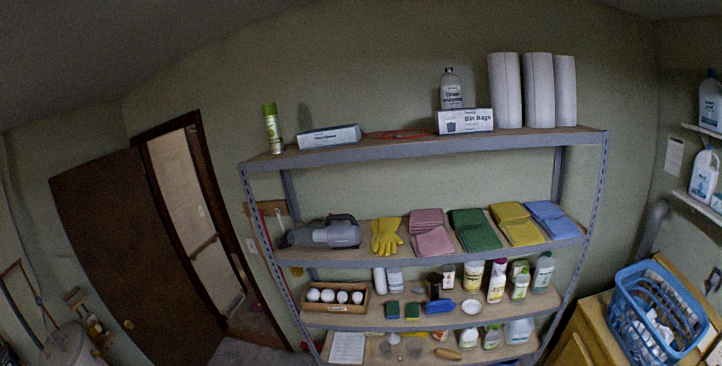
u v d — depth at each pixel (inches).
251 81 41.64
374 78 39.17
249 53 39.73
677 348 11.25
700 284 14.85
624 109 32.67
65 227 25.22
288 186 47.61
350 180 46.05
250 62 40.34
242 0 27.43
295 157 31.24
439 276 43.86
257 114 43.81
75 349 14.40
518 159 40.42
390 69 38.32
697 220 19.25
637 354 17.07
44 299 15.09
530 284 42.68
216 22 31.65
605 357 22.46
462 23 33.91
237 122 44.88
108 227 38.99
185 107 45.15
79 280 28.82
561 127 29.25
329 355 50.62
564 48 31.88
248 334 77.76
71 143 30.62
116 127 46.47
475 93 37.75
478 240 34.48
